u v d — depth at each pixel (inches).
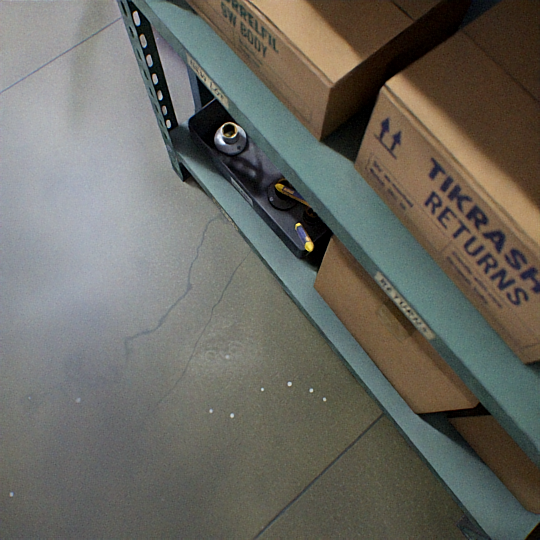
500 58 14.87
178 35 20.83
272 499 32.42
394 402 29.91
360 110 19.76
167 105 33.36
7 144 40.62
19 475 32.69
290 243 31.31
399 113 14.50
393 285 17.54
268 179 34.43
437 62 14.78
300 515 32.14
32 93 42.23
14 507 32.08
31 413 33.94
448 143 13.89
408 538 31.80
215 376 34.89
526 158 13.78
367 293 24.12
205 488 32.58
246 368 35.10
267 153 20.10
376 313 24.54
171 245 37.99
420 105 14.28
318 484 32.75
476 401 21.58
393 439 33.71
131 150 40.59
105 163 40.17
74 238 38.07
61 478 32.65
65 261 37.46
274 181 34.02
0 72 42.87
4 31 44.28
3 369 34.86
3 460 32.97
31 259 37.48
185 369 35.02
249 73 20.26
